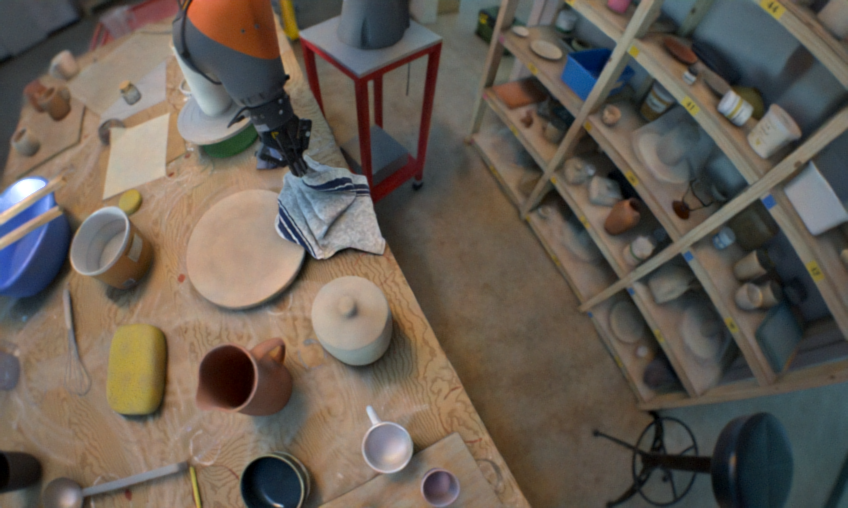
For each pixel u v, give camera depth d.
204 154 0.824
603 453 1.441
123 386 0.513
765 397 1.629
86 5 2.488
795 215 0.650
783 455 0.743
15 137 0.679
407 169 1.727
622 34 0.901
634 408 1.549
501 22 1.363
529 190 1.842
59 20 2.359
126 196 0.715
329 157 0.859
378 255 0.759
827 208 0.573
